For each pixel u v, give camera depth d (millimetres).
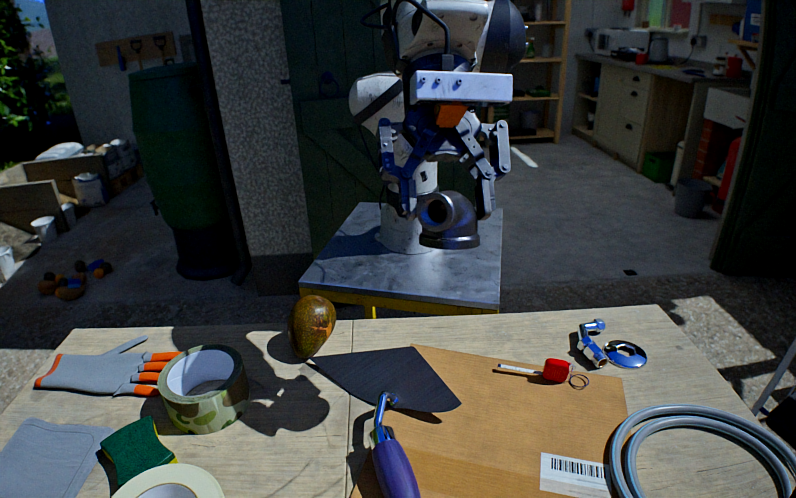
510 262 2499
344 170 1896
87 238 3340
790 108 1694
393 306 875
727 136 2752
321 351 678
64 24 4552
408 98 450
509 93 384
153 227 3417
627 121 3667
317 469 494
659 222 2786
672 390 538
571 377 567
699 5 3115
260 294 2388
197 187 2325
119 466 480
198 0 1778
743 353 1654
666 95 3298
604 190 3346
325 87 1730
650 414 497
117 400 613
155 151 2229
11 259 2893
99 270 2706
